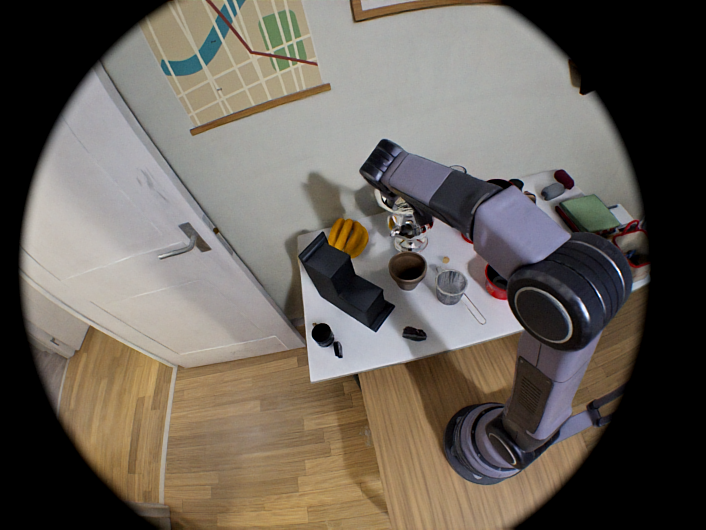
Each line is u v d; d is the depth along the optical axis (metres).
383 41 0.663
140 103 0.678
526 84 0.782
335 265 0.731
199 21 0.559
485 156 0.988
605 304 0.175
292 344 1.617
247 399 1.553
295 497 1.208
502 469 0.487
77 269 0.925
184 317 1.255
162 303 1.148
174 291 1.091
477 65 0.730
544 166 1.056
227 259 0.978
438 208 0.286
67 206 0.709
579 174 1.111
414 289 0.874
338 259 0.741
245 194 0.973
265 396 1.542
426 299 0.845
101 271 0.942
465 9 0.607
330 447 1.316
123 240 0.846
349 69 0.709
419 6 0.587
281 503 1.202
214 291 1.122
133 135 0.596
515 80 0.771
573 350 0.195
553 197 0.932
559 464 0.603
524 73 0.753
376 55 0.689
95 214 0.750
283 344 1.607
